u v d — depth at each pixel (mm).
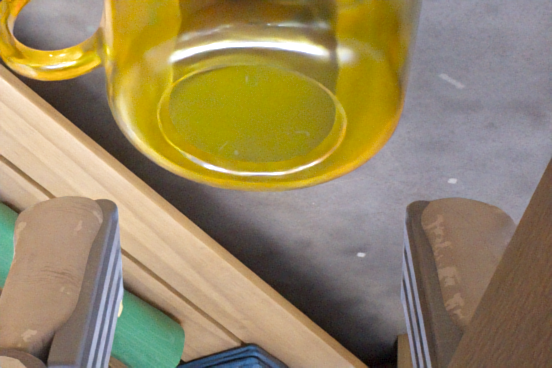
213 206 2312
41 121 1910
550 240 51
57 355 171
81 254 188
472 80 1982
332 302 2492
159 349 2193
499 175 2142
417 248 185
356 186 2215
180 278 2175
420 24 1908
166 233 2082
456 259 179
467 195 2193
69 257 187
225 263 2124
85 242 190
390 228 2291
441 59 1957
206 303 2222
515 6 1856
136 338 2168
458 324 170
